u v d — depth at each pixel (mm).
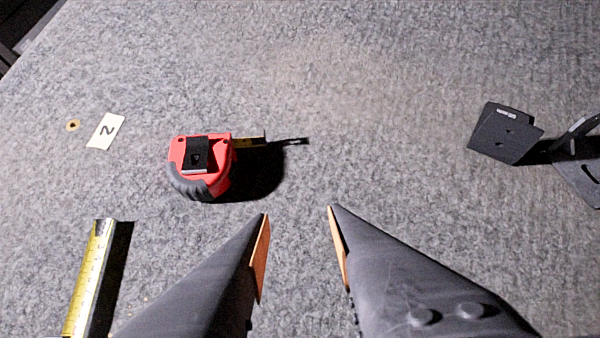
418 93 385
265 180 349
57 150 381
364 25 438
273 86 403
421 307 66
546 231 308
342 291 297
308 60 417
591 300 281
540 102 369
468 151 349
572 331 272
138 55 439
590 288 285
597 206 312
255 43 436
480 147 338
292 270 307
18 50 1245
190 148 332
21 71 439
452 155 348
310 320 288
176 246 324
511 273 294
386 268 83
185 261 317
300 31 440
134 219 339
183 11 471
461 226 315
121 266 319
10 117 407
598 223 309
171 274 312
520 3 437
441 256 304
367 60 411
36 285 316
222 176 322
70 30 469
